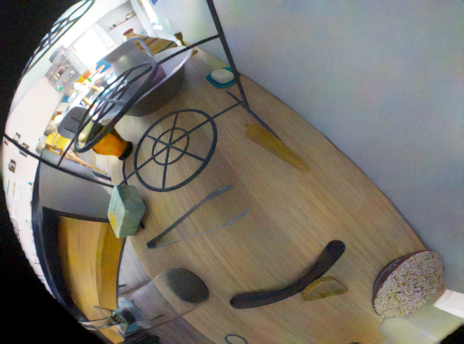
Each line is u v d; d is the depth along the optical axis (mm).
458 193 86
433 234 138
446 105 66
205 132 287
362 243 186
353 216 205
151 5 528
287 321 139
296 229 206
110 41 1967
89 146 81
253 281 178
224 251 200
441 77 56
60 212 134
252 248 200
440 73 54
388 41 70
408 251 165
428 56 53
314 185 229
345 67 128
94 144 83
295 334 122
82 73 1916
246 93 319
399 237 179
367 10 57
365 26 73
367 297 143
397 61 79
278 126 276
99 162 1320
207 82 355
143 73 116
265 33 171
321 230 202
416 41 52
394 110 117
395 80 94
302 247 195
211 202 232
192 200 236
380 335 81
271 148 236
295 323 136
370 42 84
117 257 313
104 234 276
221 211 225
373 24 66
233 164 255
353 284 159
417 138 111
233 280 180
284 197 227
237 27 201
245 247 201
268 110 293
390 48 74
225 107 308
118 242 329
